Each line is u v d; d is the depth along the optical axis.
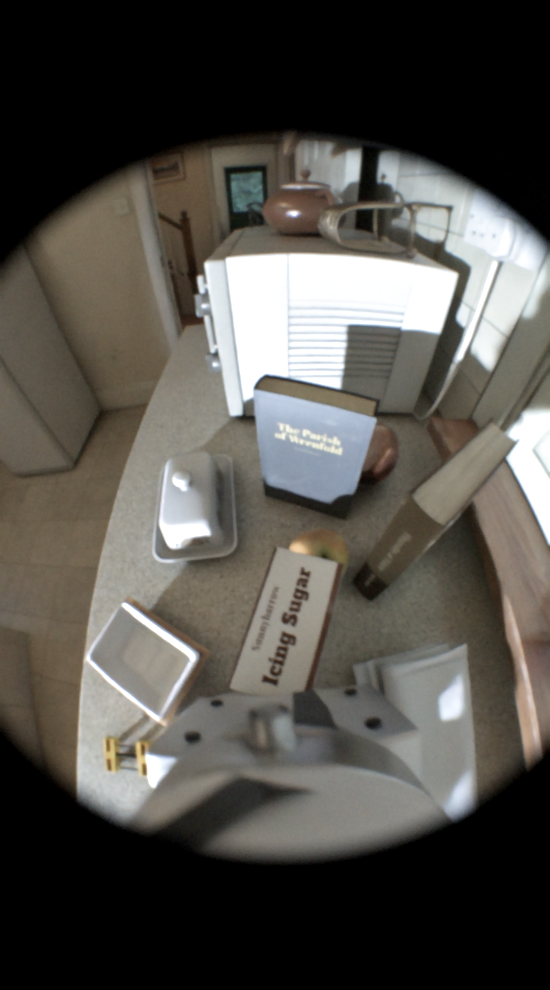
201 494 0.349
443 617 0.315
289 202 0.333
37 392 1.240
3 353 0.944
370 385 0.456
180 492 0.352
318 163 0.618
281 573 0.189
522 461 0.327
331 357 0.411
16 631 0.987
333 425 0.270
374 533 0.386
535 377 0.274
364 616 0.324
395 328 0.369
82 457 1.724
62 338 1.388
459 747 0.191
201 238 2.816
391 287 0.312
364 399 0.265
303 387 0.275
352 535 0.385
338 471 0.321
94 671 0.278
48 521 1.438
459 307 0.392
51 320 1.250
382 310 0.346
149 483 0.440
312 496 0.380
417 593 0.336
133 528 0.394
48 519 1.446
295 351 0.400
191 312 3.032
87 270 1.127
